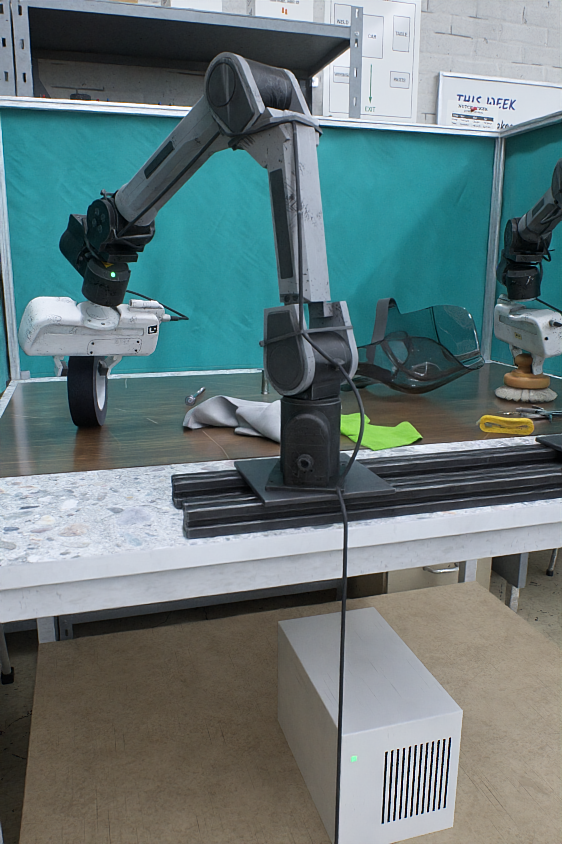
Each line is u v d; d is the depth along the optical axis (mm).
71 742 1289
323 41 1943
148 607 2041
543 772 1215
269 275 1639
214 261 1596
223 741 1296
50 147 1443
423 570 2059
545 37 2484
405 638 1658
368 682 1114
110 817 1113
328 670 1147
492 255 1773
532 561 2620
